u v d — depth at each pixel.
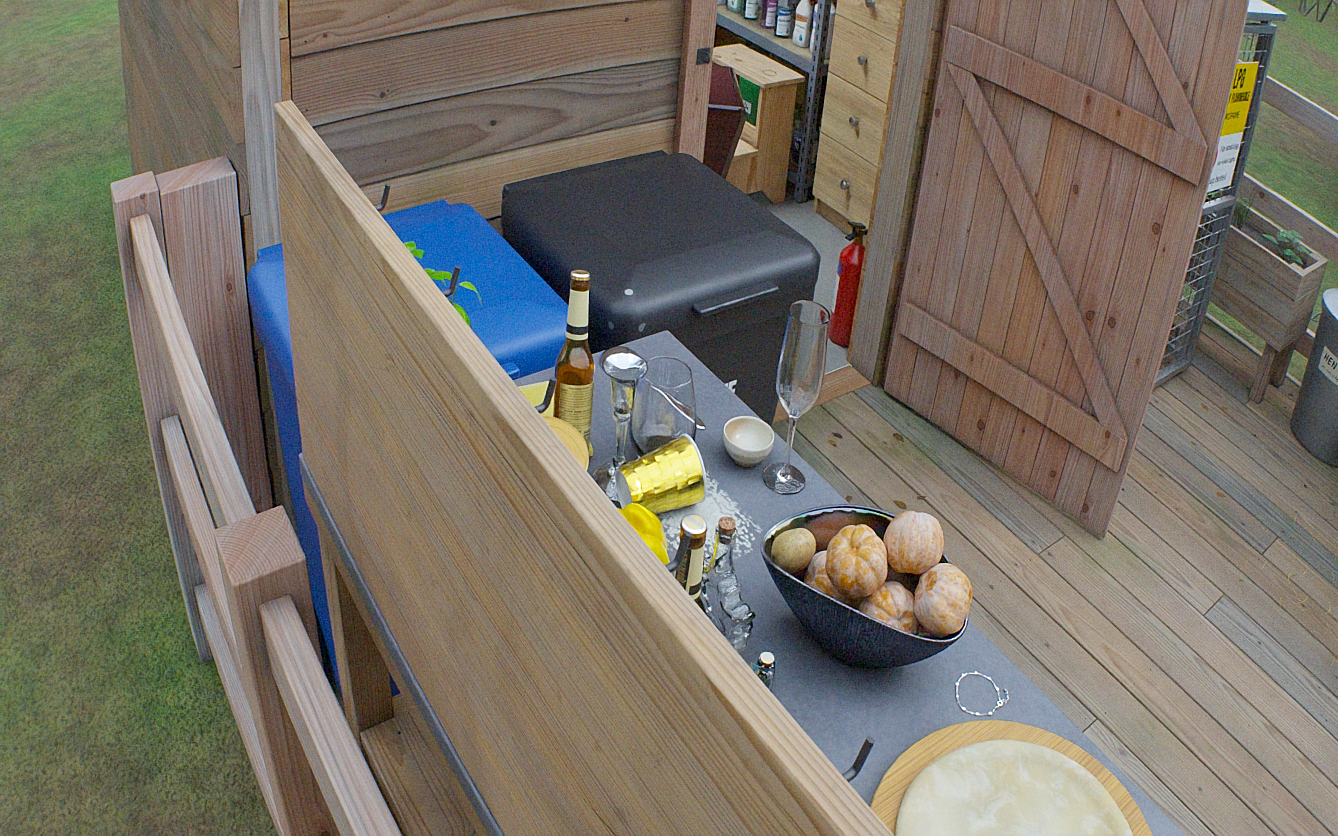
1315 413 3.272
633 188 2.051
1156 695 2.407
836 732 1.076
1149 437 3.284
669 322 1.795
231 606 1.092
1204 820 2.111
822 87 4.612
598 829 0.731
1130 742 2.289
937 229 2.959
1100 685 2.426
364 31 1.824
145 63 3.000
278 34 1.720
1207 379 3.631
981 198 2.816
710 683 0.544
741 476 1.384
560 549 0.666
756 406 2.098
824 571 1.144
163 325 1.437
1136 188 2.454
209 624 2.039
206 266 1.831
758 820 0.535
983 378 2.976
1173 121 2.303
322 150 0.992
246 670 1.128
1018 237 2.766
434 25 1.907
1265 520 2.998
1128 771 2.221
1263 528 2.963
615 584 0.610
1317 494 3.140
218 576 1.612
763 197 4.315
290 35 1.739
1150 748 2.276
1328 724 2.340
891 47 3.647
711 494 1.351
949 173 2.868
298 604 1.089
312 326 1.114
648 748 0.626
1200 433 3.341
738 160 4.028
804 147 4.192
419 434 0.860
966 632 1.203
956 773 1.014
